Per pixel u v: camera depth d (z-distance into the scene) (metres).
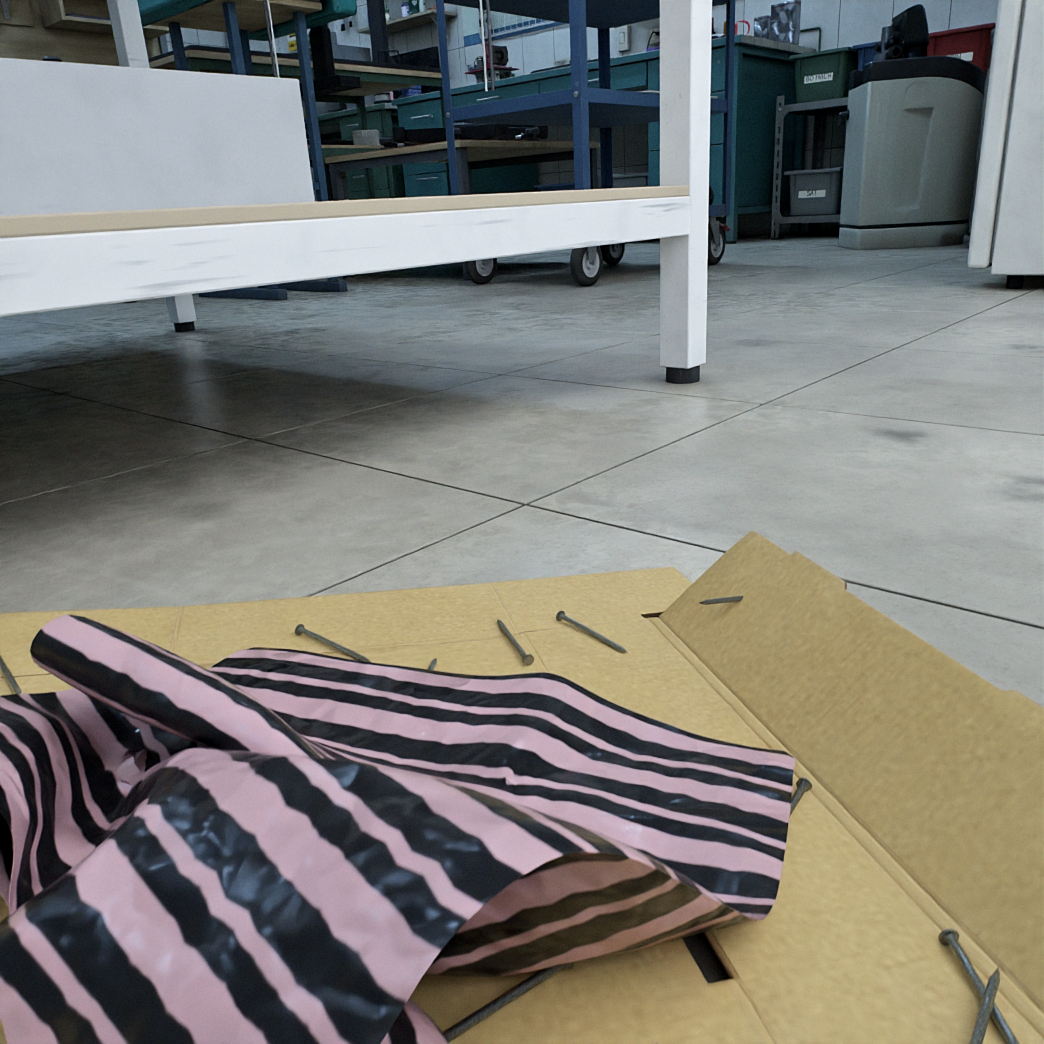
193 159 0.900
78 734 0.319
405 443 0.882
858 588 0.506
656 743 0.349
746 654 0.401
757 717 0.373
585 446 0.832
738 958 0.252
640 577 0.525
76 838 0.283
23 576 0.597
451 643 0.437
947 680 0.319
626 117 2.666
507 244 0.792
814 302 1.775
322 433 0.942
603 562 0.563
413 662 0.417
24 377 1.428
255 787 0.211
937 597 0.489
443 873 0.177
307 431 0.955
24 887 0.253
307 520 0.674
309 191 1.007
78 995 0.187
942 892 0.272
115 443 0.953
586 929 0.222
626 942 0.229
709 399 0.993
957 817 0.284
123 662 0.283
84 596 0.559
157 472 0.831
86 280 0.528
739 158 3.864
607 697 0.391
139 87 0.847
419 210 0.709
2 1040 0.219
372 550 0.607
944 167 2.993
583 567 0.558
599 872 0.206
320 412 1.044
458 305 2.109
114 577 0.586
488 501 0.693
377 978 0.165
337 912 0.178
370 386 1.183
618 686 0.400
